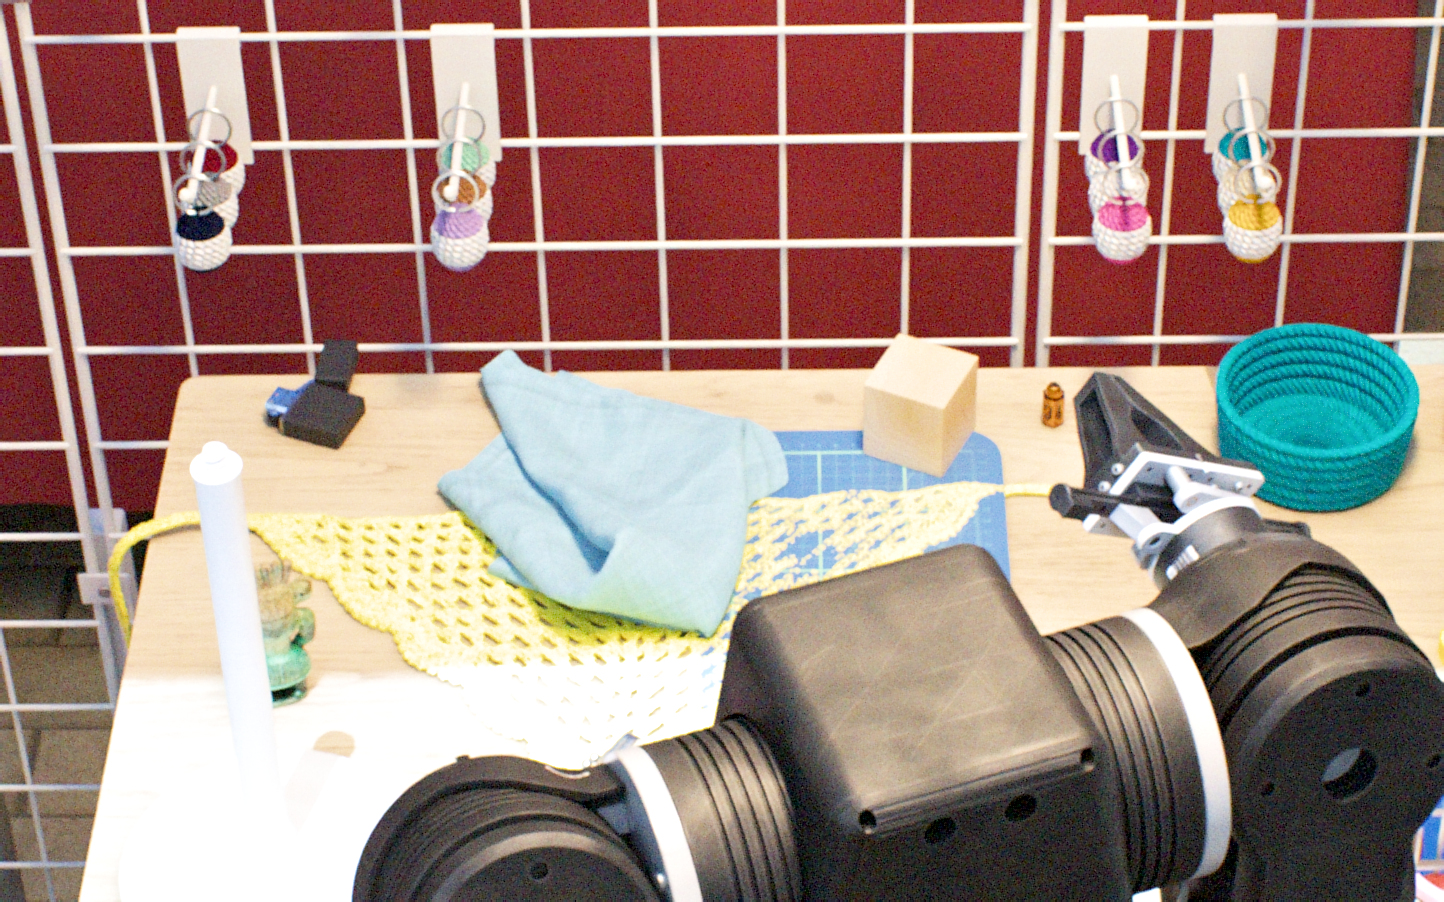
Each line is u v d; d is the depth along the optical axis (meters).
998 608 1.262
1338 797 1.293
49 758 2.988
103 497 2.299
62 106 2.672
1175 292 2.763
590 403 2.121
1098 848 1.239
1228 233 2.022
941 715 1.223
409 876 1.219
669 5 2.608
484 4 2.612
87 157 2.698
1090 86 2.078
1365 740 1.281
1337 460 2.008
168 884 1.832
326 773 1.889
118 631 2.385
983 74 2.641
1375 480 2.034
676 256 2.743
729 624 1.978
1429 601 1.982
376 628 1.989
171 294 2.776
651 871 1.243
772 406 2.124
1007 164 2.686
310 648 1.978
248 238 2.745
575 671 1.953
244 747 1.782
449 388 2.145
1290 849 1.293
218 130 2.111
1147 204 2.706
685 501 2.027
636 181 2.706
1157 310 2.190
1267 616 1.292
